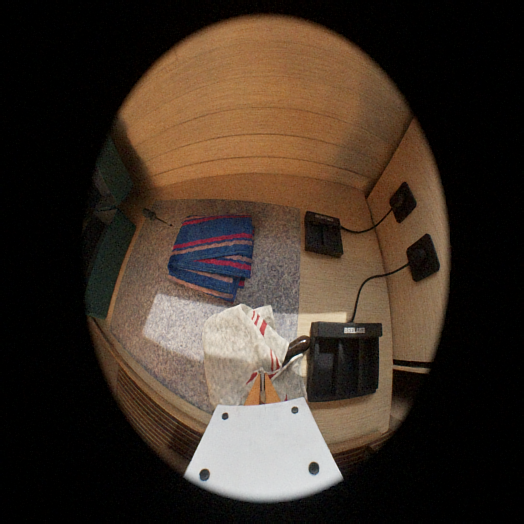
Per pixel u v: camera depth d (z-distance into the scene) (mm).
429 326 132
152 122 249
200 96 233
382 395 180
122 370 726
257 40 144
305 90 225
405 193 222
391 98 157
